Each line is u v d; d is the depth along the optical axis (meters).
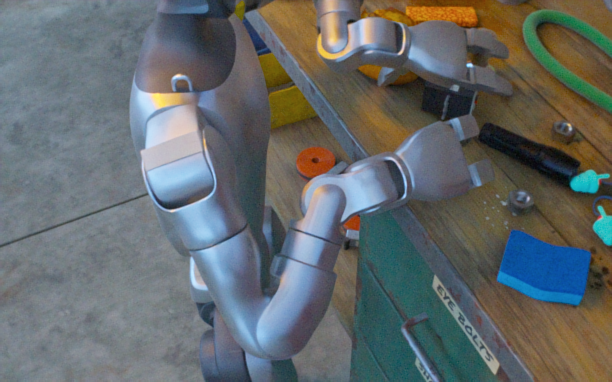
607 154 0.940
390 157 0.727
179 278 1.900
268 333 0.681
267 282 1.008
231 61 0.720
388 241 1.018
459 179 0.759
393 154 0.732
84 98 2.421
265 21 1.160
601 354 0.733
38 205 2.083
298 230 0.719
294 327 0.688
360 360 1.382
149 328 1.794
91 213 2.064
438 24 0.887
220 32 0.732
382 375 1.277
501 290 0.792
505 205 0.879
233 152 0.709
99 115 2.358
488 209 0.874
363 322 1.273
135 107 0.692
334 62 0.870
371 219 1.052
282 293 0.686
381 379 1.292
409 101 1.014
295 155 1.889
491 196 0.889
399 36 0.897
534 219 0.863
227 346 0.961
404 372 1.153
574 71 1.064
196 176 0.636
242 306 0.676
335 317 1.815
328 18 0.874
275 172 1.847
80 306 1.838
